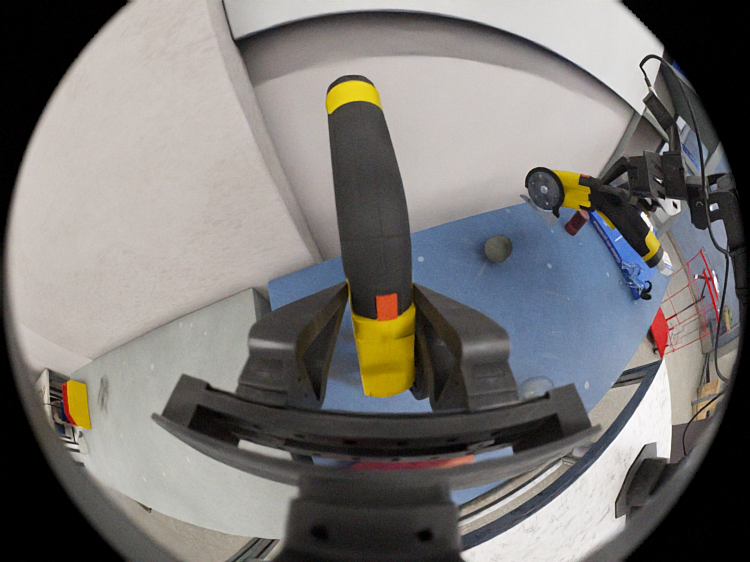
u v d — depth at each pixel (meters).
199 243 0.238
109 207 0.118
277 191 0.232
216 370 0.302
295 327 0.077
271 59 0.164
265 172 0.203
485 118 0.336
